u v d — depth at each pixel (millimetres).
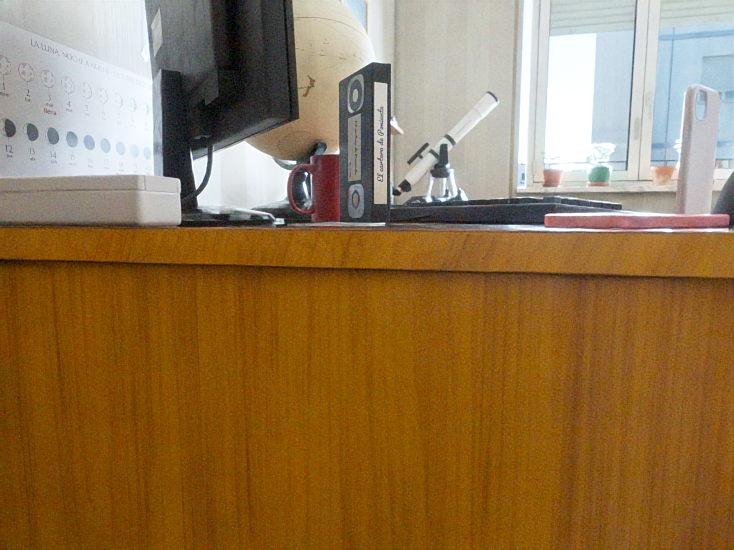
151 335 412
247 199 1398
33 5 741
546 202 582
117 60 908
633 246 309
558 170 3011
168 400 415
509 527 357
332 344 374
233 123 479
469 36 3160
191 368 406
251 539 411
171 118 547
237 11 435
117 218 407
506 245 327
